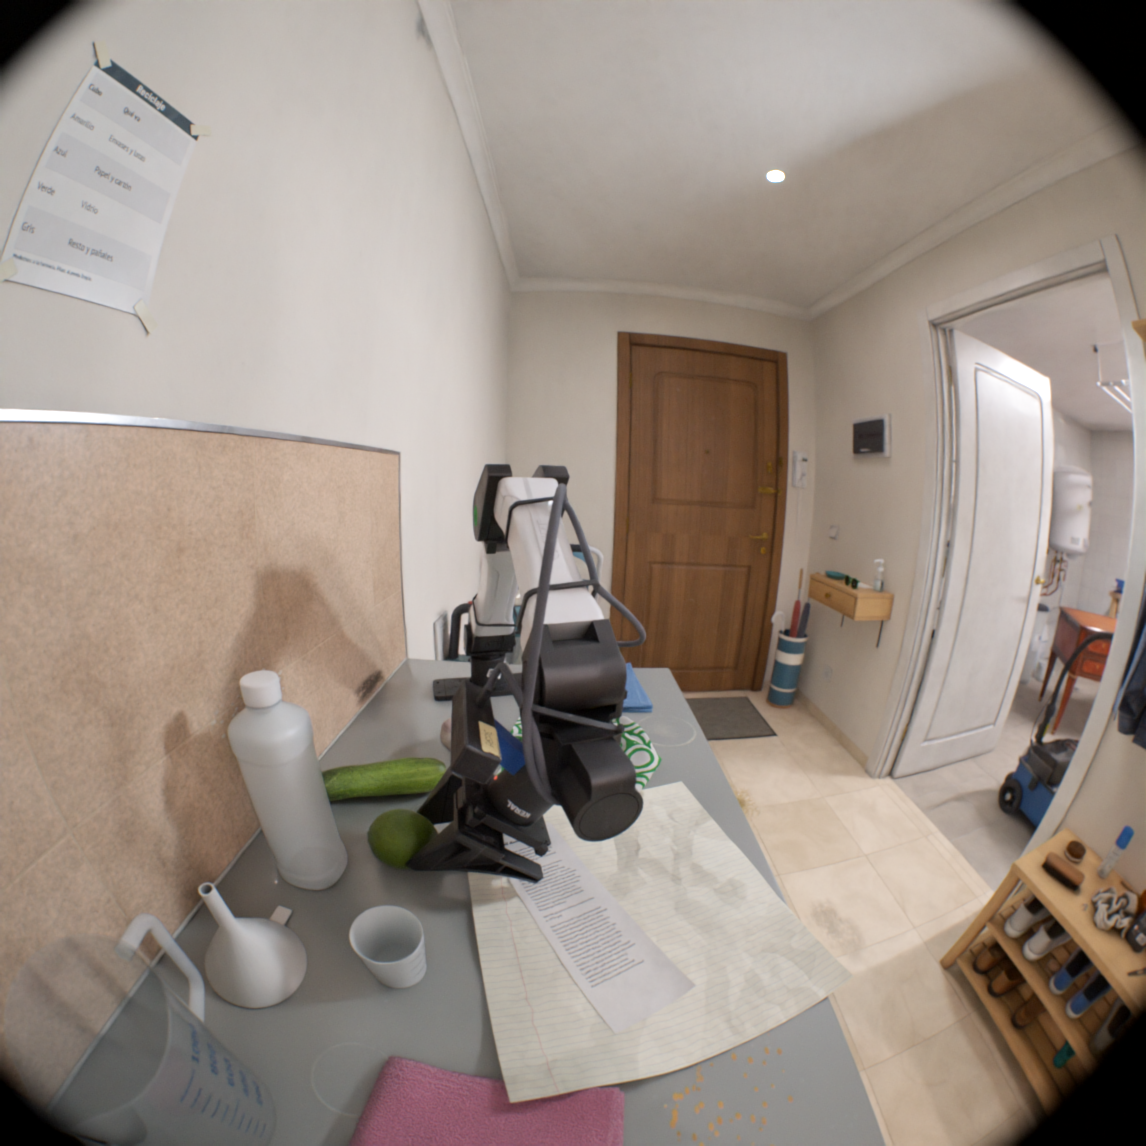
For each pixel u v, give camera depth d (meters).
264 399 0.408
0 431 0.109
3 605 0.123
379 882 0.336
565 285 2.206
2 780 0.101
